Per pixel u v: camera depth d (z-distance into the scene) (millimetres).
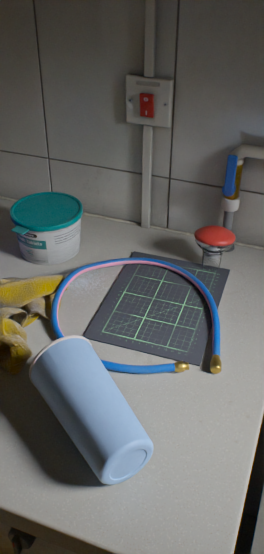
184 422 659
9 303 796
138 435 566
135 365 722
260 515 1014
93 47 882
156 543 538
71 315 825
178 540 540
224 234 878
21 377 721
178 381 714
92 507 569
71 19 869
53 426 655
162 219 1022
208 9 784
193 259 948
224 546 535
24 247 926
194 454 622
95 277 905
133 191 1011
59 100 960
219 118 870
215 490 584
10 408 678
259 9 760
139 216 1038
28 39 916
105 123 952
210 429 650
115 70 890
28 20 897
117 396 605
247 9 765
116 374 724
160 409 676
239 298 857
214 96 853
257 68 805
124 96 910
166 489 586
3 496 580
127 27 843
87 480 595
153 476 599
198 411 673
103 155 991
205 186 948
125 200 1029
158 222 1030
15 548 763
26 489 586
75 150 1007
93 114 951
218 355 734
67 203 946
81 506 570
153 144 941
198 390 701
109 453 550
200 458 617
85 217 1070
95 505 571
